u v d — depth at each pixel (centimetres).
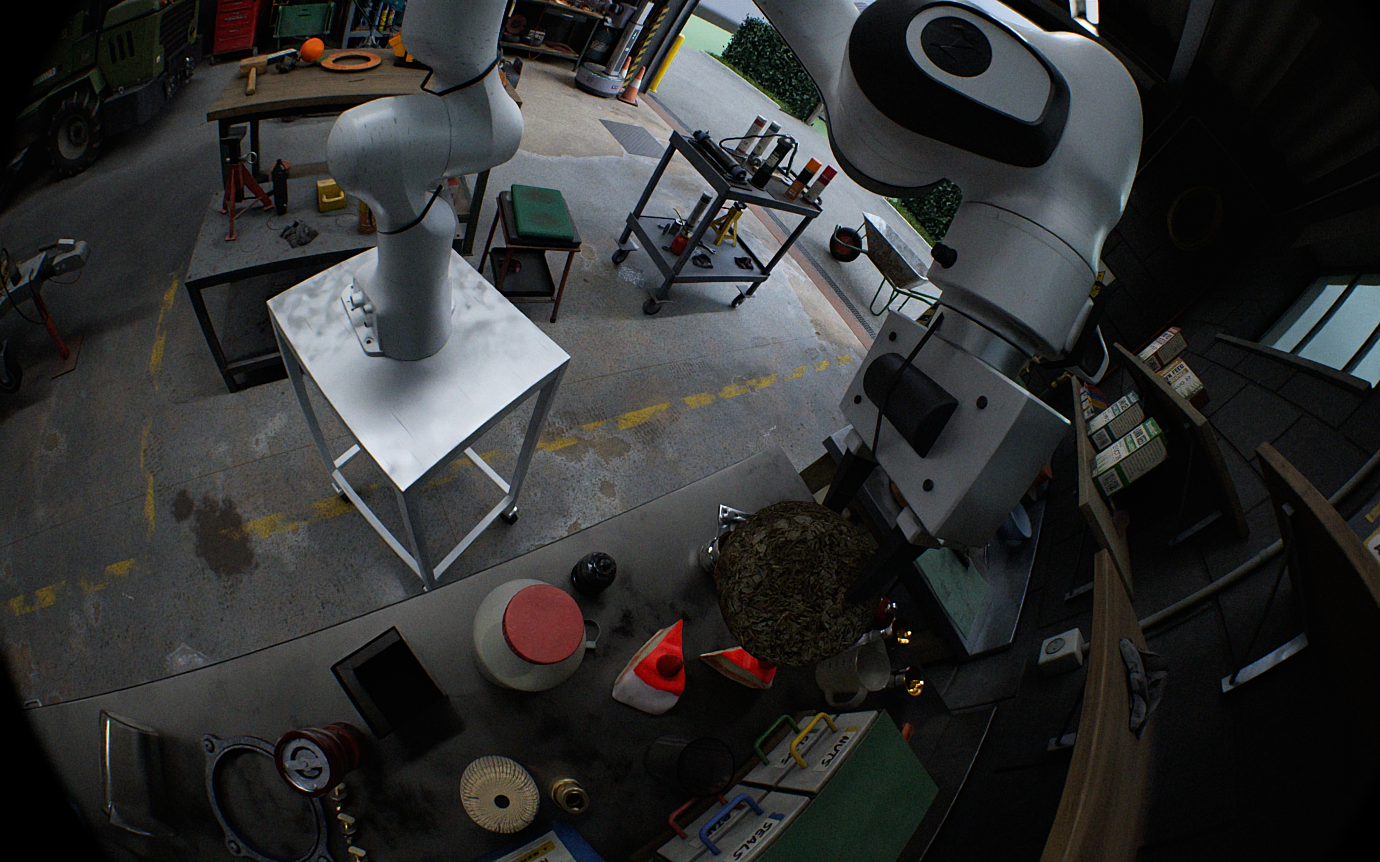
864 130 19.1
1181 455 74.5
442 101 33.7
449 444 54.0
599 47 410.0
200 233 57.8
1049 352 19.5
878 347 27.6
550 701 38.2
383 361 53.9
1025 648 69.2
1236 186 105.9
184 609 48.0
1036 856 23.4
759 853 24.2
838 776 31.3
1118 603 36.2
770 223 387.0
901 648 67.4
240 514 74.5
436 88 34.7
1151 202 153.9
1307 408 32.6
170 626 41.6
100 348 43.5
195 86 99.0
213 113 47.5
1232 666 22.4
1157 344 97.6
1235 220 113.7
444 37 26.3
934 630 88.6
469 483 127.3
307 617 75.4
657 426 183.5
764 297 295.6
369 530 100.2
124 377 52.4
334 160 27.6
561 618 24.6
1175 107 118.2
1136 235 167.3
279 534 81.0
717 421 203.9
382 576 95.8
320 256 83.4
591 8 359.1
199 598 53.5
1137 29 113.1
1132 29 115.7
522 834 26.7
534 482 140.6
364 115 27.1
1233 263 122.2
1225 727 16.5
